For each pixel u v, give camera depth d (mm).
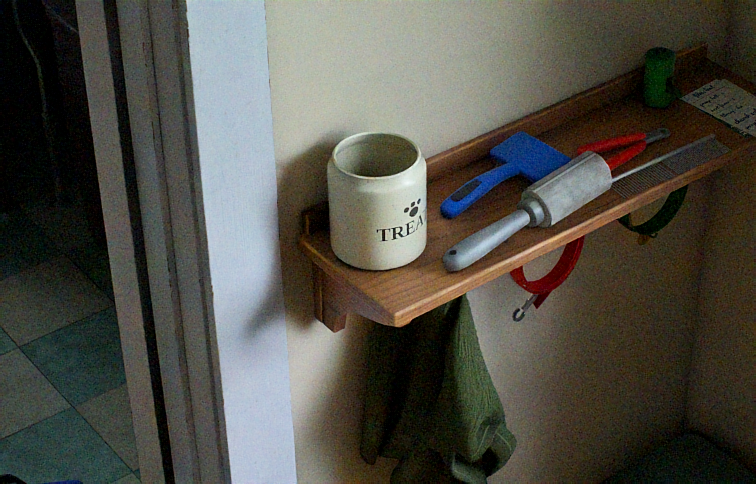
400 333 2094
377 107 1929
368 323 2096
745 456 2588
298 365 2052
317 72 1846
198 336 1947
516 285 2246
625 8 2117
